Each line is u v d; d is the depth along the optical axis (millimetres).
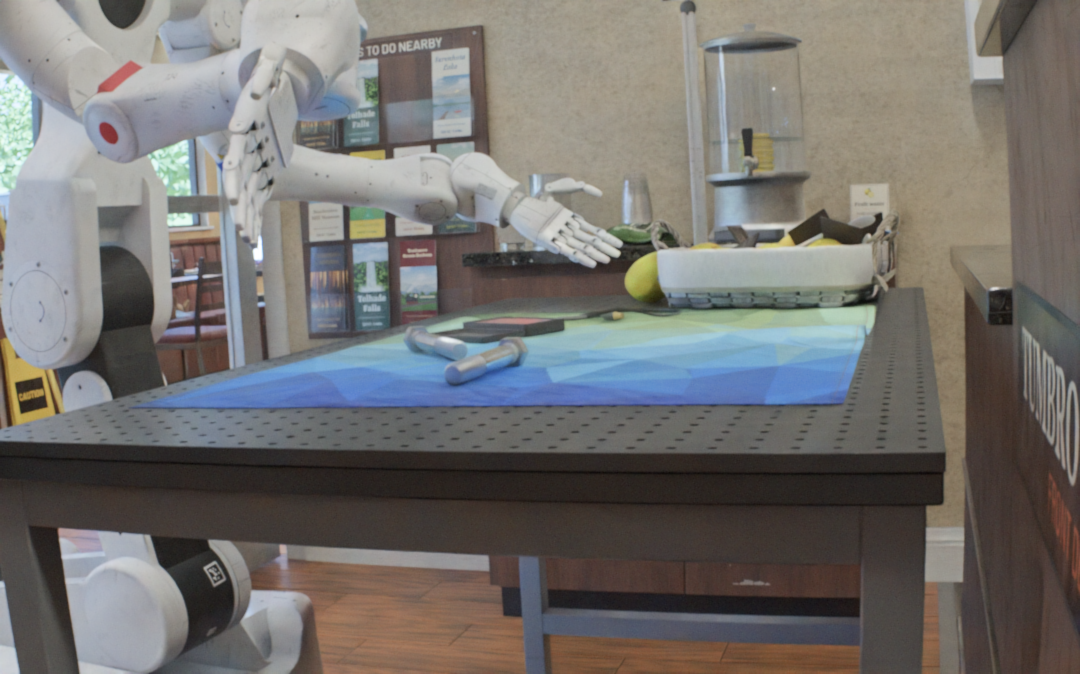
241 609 1608
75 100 1261
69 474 840
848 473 667
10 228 1459
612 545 726
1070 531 530
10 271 1467
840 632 1954
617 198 2929
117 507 842
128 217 1570
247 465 789
